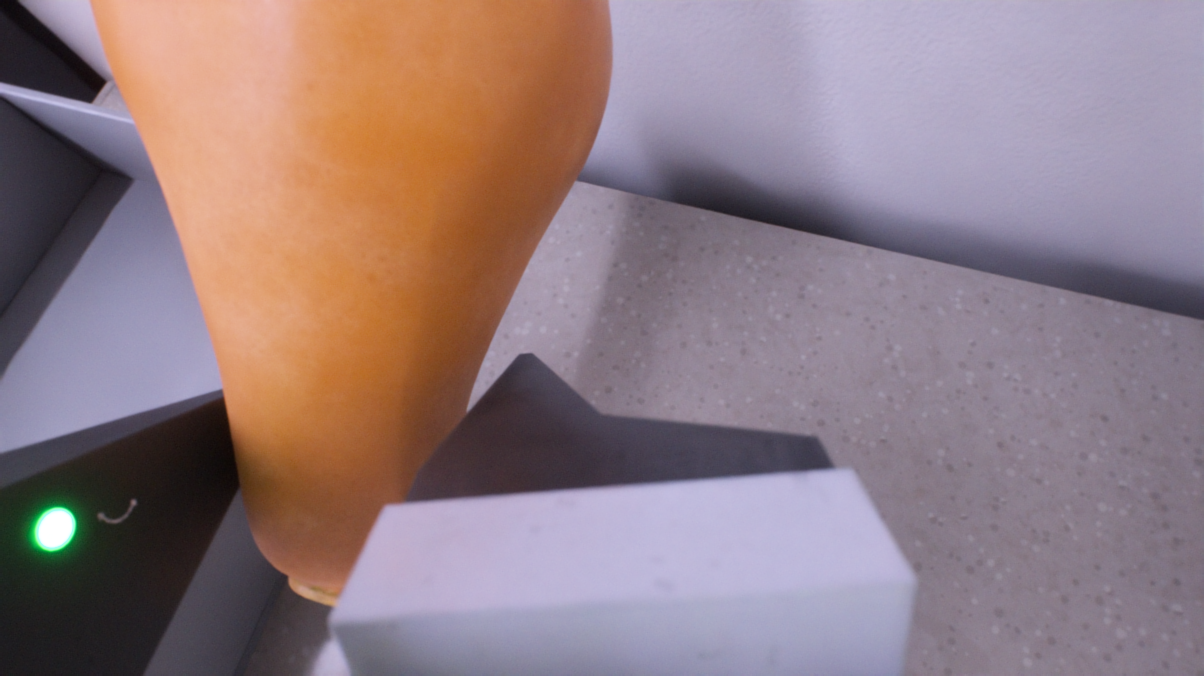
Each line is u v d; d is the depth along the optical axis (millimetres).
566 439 61
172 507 87
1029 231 199
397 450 92
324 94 64
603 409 185
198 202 73
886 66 159
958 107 164
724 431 59
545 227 97
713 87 183
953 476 172
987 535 166
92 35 262
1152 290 208
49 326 204
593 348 193
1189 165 159
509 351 194
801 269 198
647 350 191
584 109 84
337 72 63
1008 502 169
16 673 65
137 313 203
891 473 173
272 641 168
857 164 195
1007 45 144
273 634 169
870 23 149
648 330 193
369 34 62
